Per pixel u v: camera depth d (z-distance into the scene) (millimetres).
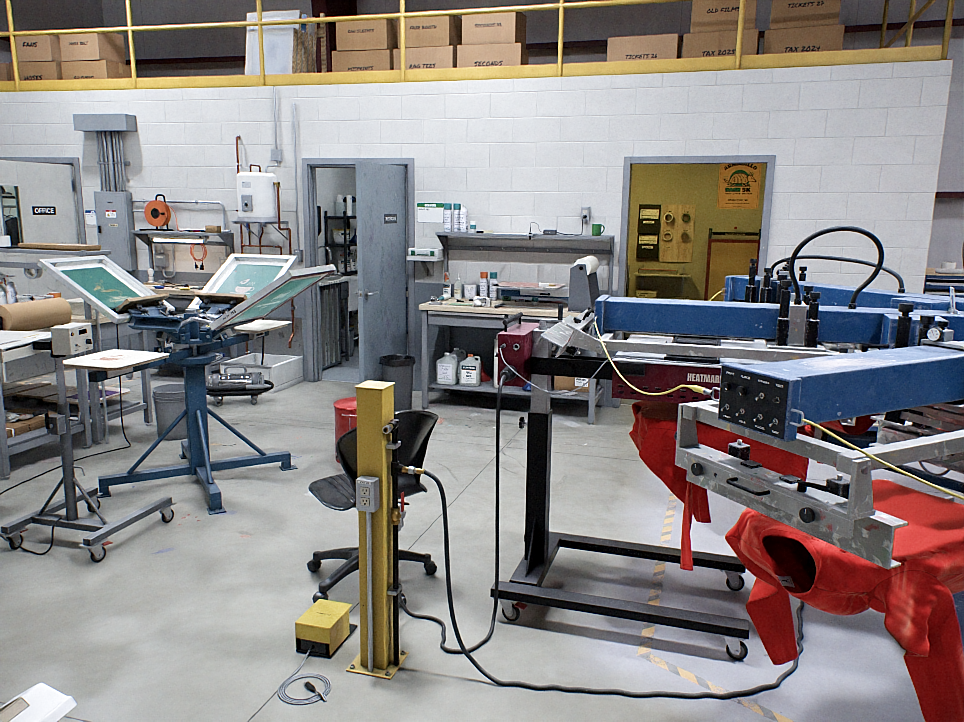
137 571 3777
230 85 7504
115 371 4185
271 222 7248
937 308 3307
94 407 5659
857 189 6080
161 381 7708
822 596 1949
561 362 3349
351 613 3405
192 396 4827
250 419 6403
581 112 6568
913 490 2376
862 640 3262
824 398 1866
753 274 4171
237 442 5791
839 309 3015
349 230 9900
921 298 3444
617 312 3218
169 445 5705
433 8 9993
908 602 1887
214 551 3994
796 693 2900
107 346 8401
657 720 2733
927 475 3046
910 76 5855
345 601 3506
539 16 9638
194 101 7591
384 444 2831
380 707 2780
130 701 2810
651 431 3104
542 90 6628
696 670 3027
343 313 9976
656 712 2775
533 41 9709
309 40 8038
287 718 2720
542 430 3433
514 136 6763
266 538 4151
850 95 5985
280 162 7443
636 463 5426
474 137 6865
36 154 8223
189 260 7922
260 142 7467
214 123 7571
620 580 3733
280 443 5777
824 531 1837
